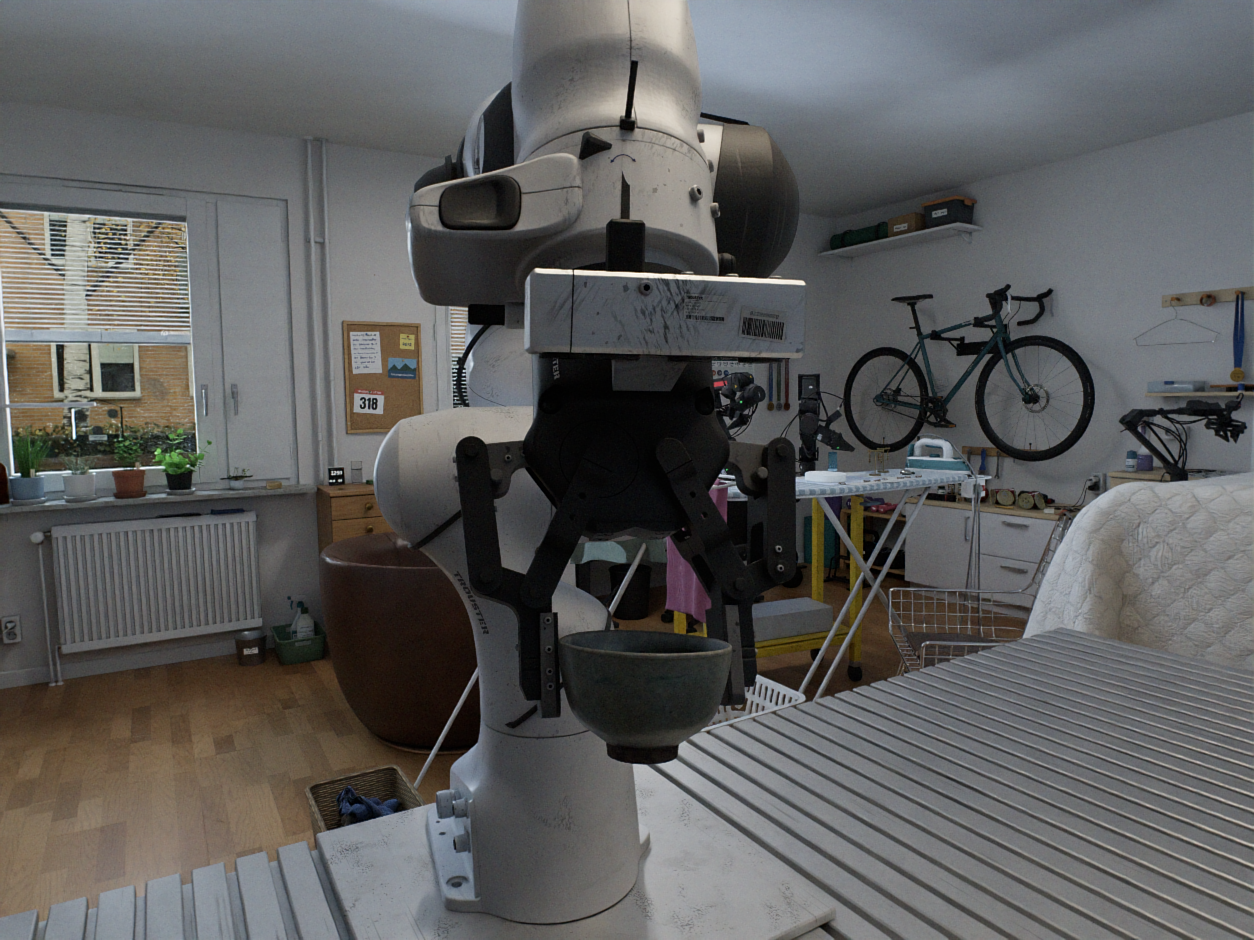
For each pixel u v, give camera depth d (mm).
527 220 298
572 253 310
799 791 794
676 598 2484
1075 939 562
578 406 308
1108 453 4132
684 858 662
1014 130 3776
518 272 324
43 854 2023
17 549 3271
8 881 1898
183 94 3170
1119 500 1461
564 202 298
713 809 771
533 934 567
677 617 3224
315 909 611
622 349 243
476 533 288
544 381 304
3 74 2889
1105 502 1483
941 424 4583
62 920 591
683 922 578
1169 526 1384
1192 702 989
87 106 3248
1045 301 4382
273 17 2560
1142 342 3951
